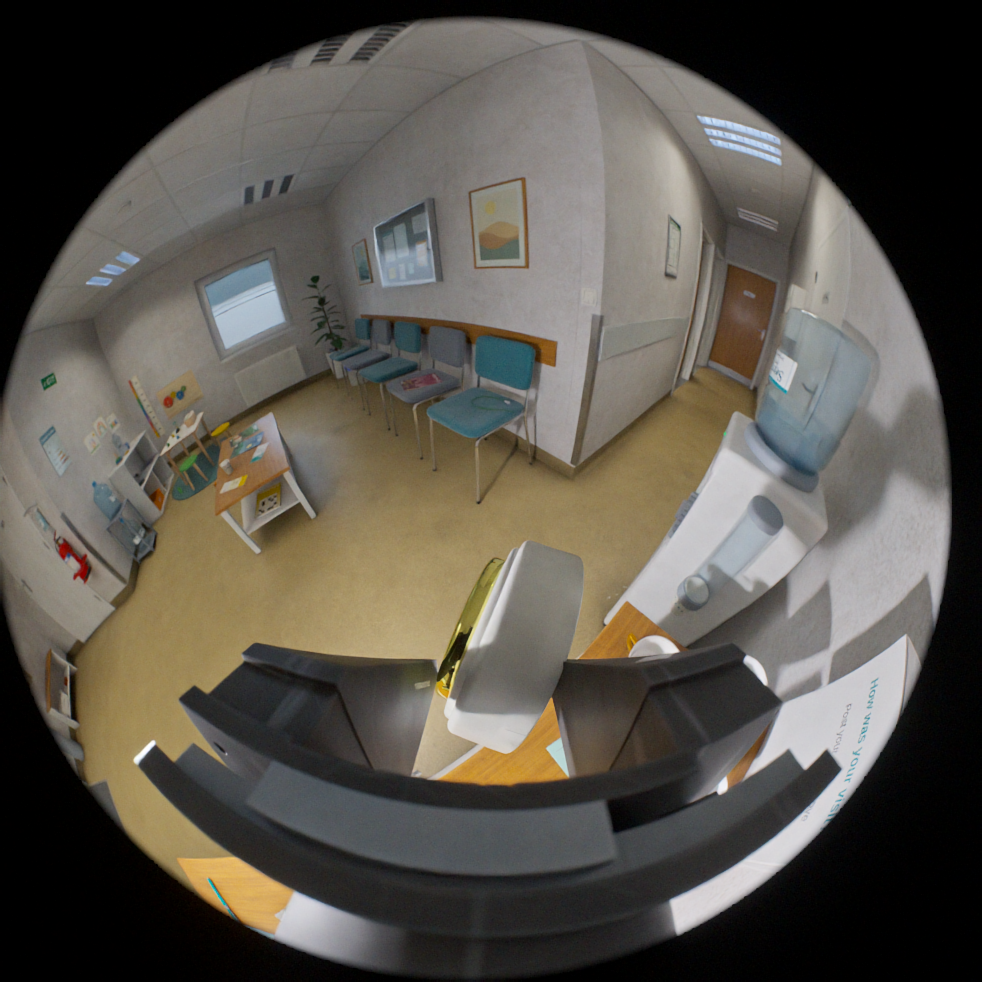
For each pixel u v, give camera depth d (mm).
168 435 2466
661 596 755
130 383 1670
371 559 1479
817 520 278
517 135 593
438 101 526
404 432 2357
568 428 1606
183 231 903
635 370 1628
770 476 363
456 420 1477
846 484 279
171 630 1082
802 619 293
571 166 610
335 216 2132
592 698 59
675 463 1852
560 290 1123
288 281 2627
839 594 199
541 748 288
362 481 1947
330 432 2513
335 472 2053
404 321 2337
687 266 1416
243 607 1261
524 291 1279
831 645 161
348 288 2921
